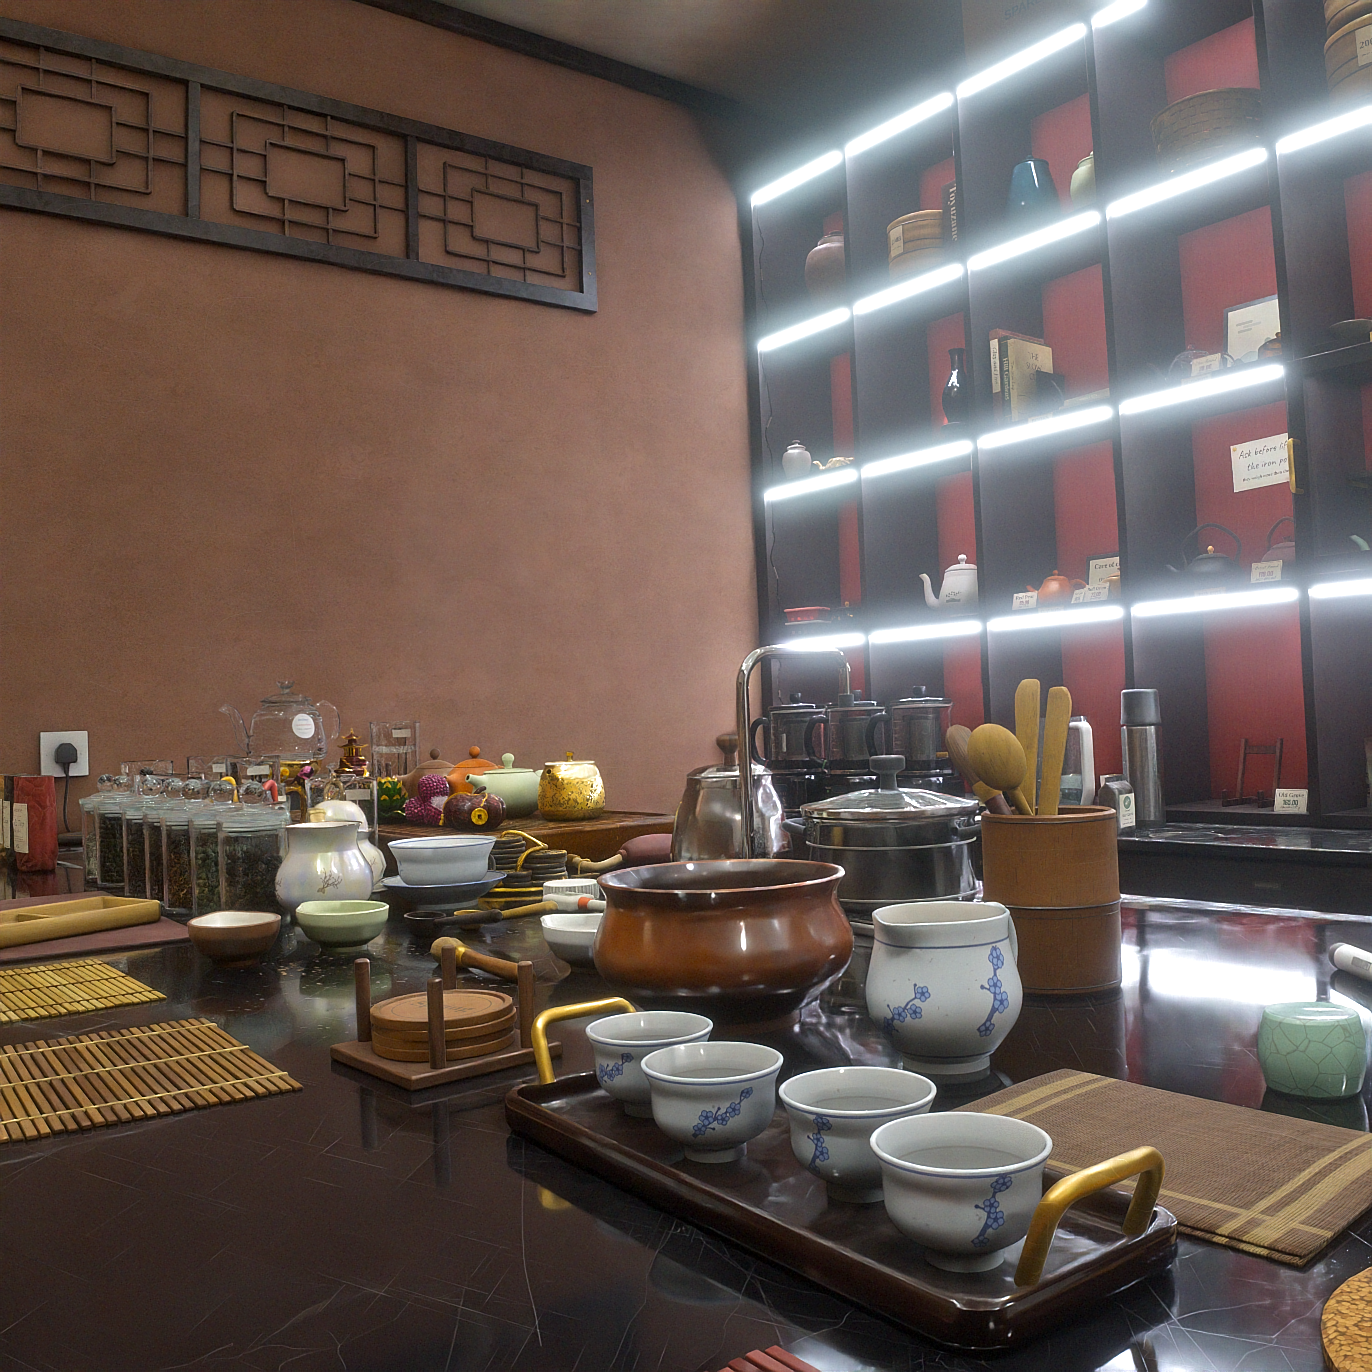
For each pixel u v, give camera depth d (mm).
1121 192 2545
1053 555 3006
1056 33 2662
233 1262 425
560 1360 353
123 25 2512
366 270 2812
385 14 2876
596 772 1674
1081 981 773
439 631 2887
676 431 3334
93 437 2448
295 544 2691
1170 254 2717
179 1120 588
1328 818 2223
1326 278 2368
